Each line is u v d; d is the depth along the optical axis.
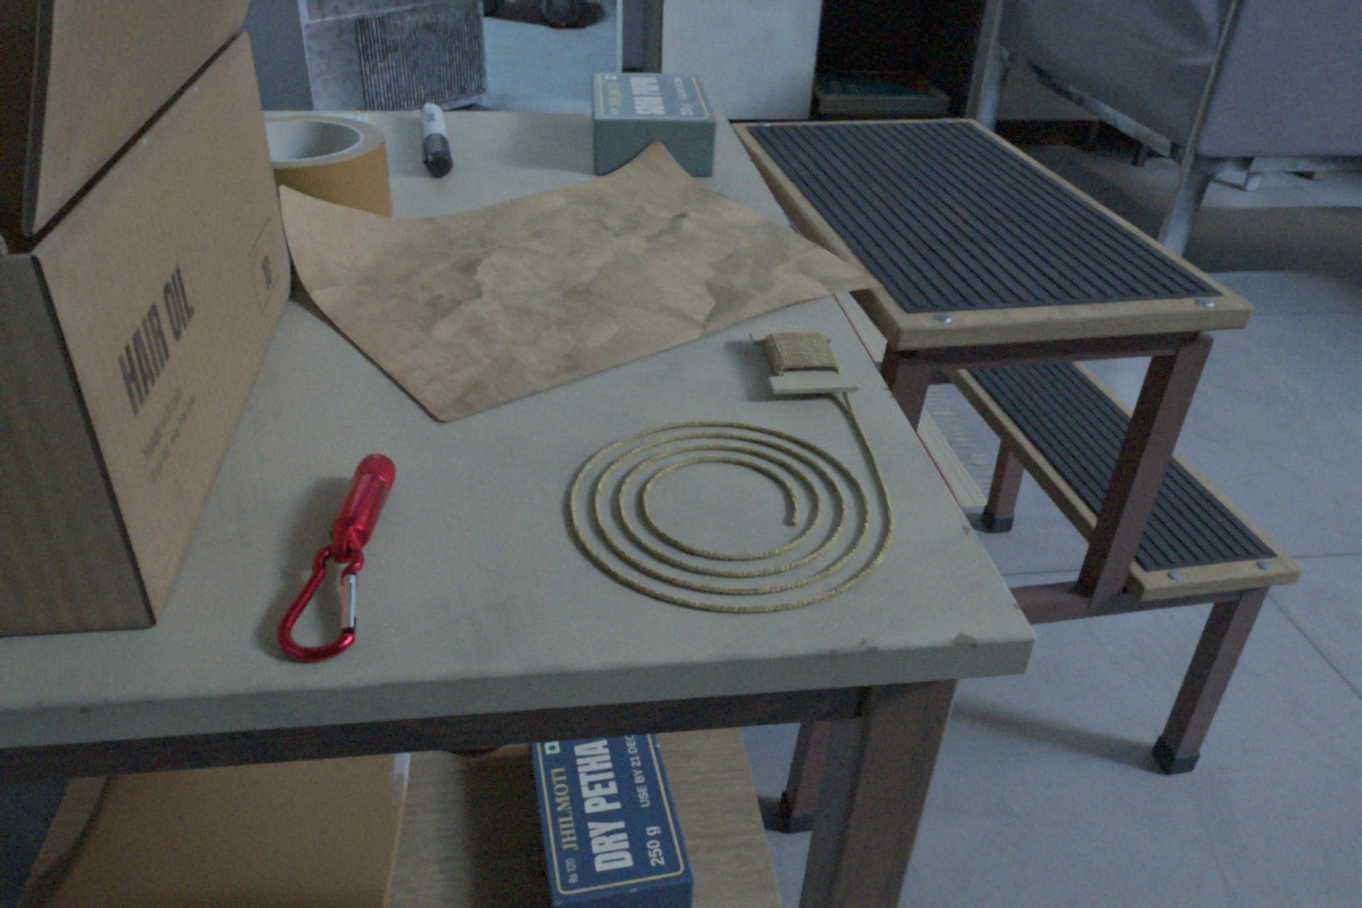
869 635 0.354
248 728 0.331
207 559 0.373
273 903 0.601
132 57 0.314
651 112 0.728
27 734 0.320
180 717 0.324
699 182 0.730
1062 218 0.723
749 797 0.708
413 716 0.338
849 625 0.357
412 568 0.373
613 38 3.201
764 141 0.844
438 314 0.540
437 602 0.359
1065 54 1.702
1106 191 2.186
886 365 0.620
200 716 0.325
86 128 0.287
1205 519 0.806
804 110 2.267
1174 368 0.647
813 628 0.355
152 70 0.341
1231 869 0.826
